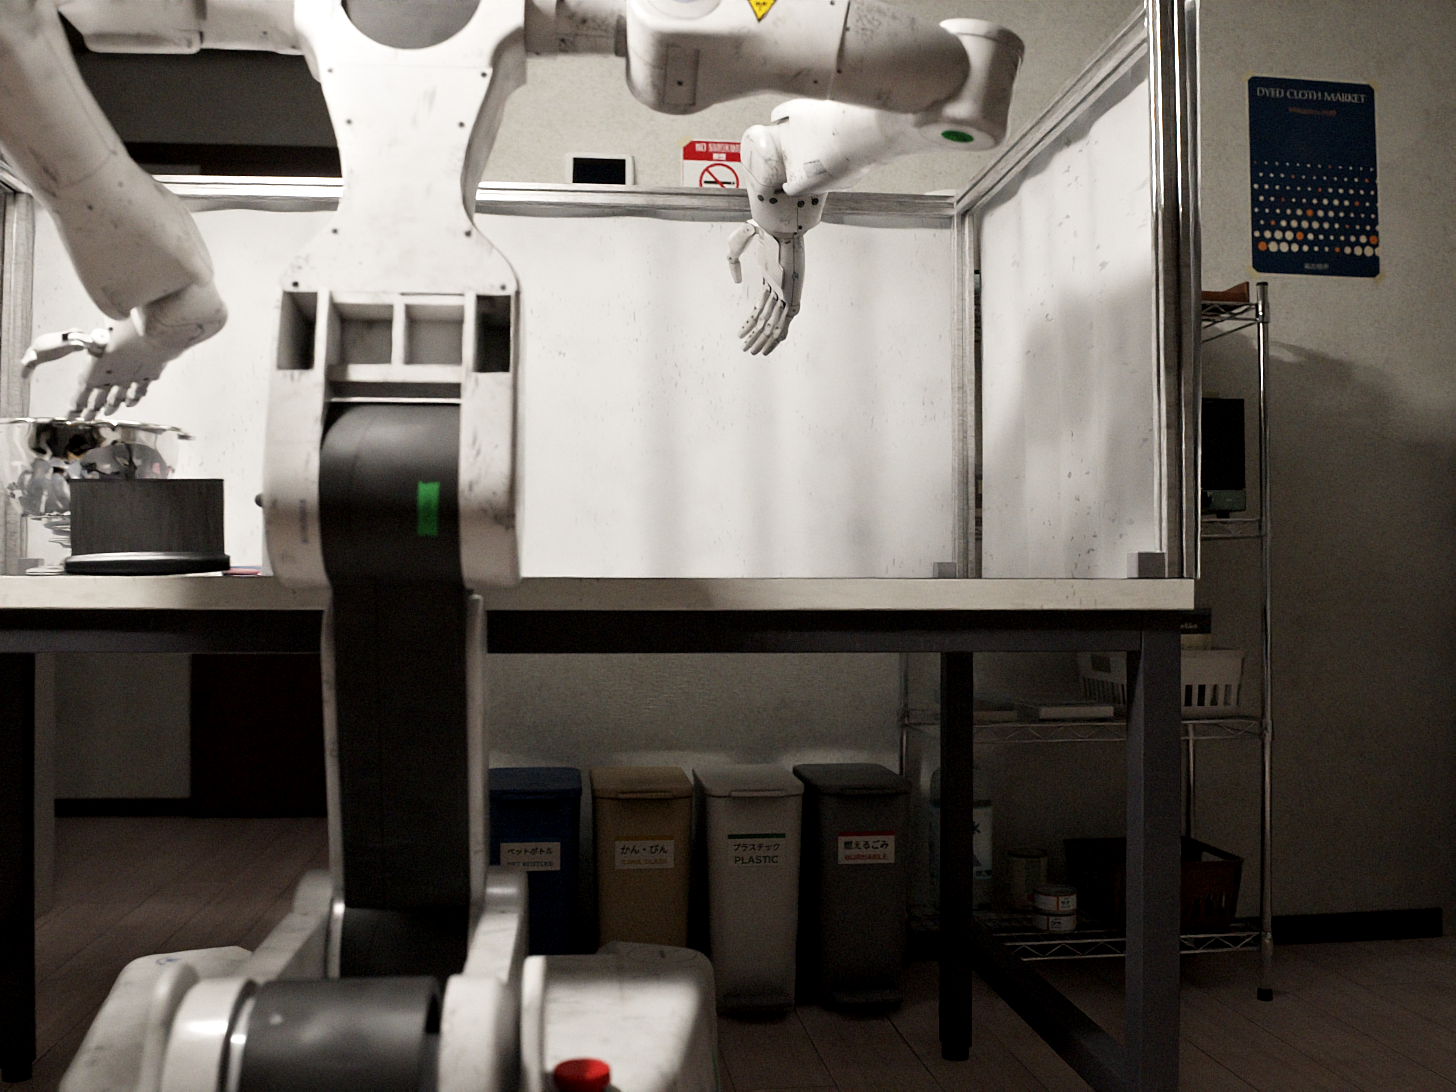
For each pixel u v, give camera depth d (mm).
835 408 2150
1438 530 2807
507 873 1229
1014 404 2001
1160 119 1365
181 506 1369
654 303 2127
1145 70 1515
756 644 1319
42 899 2930
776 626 1322
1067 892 2395
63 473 1476
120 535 1351
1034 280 1891
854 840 2324
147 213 1099
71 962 2573
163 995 871
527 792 2255
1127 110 1570
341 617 1126
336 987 872
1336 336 2791
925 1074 2025
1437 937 2770
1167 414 1357
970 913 2088
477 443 1086
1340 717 2769
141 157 4197
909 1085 1980
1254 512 2758
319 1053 822
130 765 4198
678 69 1192
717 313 2143
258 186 2038
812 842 2385
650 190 2090
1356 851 2766
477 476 1079
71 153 1014
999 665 2685
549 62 2611
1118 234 1591
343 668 1135
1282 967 2572
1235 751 2740
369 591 1123
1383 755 2779
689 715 2609
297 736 4216
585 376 2118
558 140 2609
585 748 2584
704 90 1208
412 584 1126
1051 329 1847
